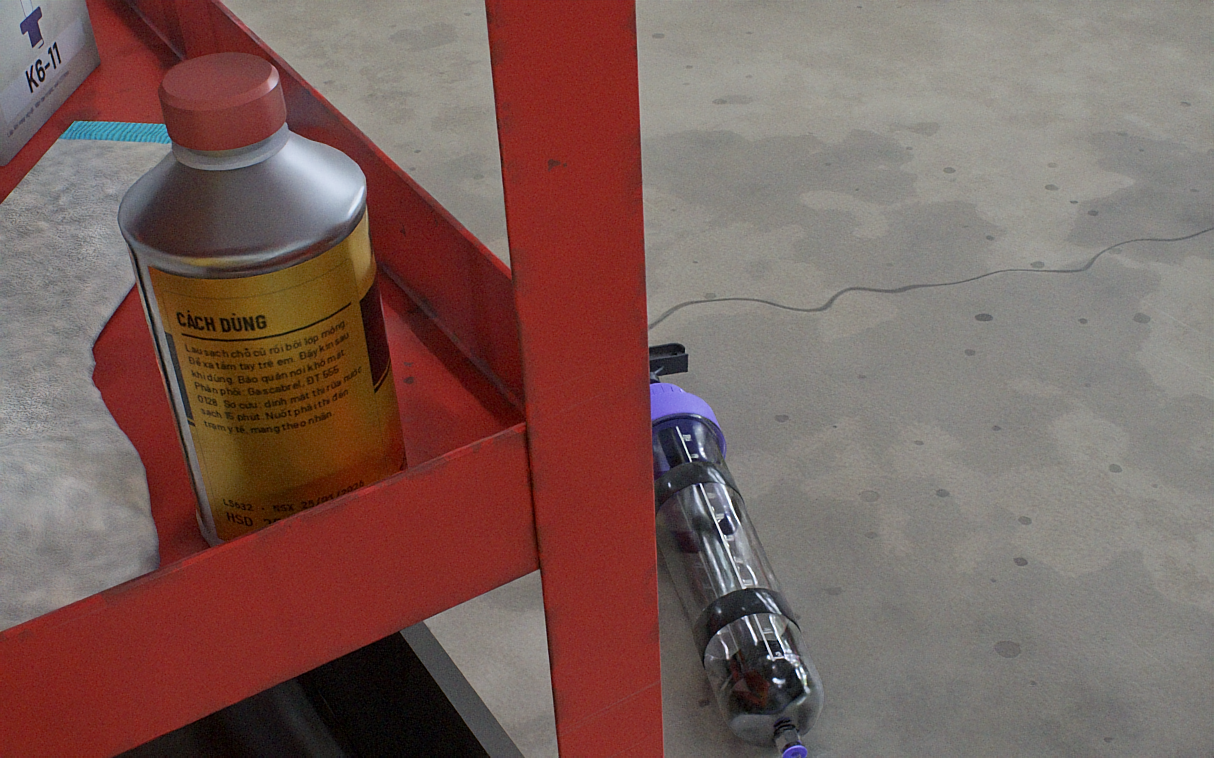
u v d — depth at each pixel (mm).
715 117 1552
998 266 1324
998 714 947
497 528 448
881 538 1071
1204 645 983
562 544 460
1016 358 1223
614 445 451
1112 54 1621
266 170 409
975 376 1208
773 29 1703
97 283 583
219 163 405
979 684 966
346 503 414
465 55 1686
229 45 673
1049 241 1351
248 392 427
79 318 565
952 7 1726
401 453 476
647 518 474
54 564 463
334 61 1688
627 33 382
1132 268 1313
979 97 1561
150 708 414
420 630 693
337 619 433
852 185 1439
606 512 463
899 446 1146
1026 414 1169
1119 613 1007
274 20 1778
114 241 605
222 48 684
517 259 399
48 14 694
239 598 411
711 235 1382
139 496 488
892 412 1178
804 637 1003
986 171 1448
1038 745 927
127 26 776
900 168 1459
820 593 1033
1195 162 1444
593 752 518
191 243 404
